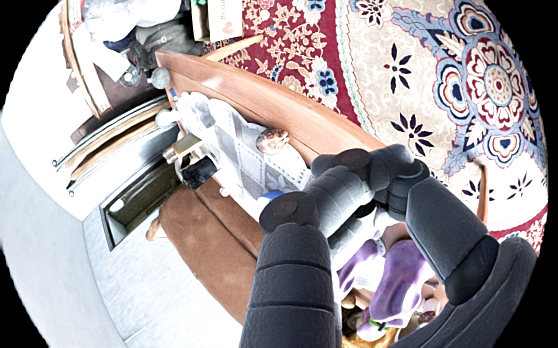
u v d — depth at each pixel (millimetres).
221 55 552
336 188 67
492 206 265
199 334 1093
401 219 75
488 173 261
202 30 686
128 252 1506
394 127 535
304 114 205
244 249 916
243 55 831
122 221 3265
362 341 490
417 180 61
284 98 210
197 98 401
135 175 2219
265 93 227
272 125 264
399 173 69
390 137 572
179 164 1438
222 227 984
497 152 200
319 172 123
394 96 462
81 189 1495
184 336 1054
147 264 1461
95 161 735
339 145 196
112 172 1899
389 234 213
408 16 228
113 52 703
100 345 443
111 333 746
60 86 627
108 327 783
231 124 351
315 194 67
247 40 603
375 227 87
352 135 175
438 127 388
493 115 169
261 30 637
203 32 701
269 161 334
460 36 130
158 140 2338
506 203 188
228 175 607
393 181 70
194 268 883
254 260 883
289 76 740
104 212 1895
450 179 430
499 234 228
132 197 3252
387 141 593
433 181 55
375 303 153
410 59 332
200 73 311
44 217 703
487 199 208
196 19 605
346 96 611
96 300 943
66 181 1213
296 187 328
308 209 60
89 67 723
